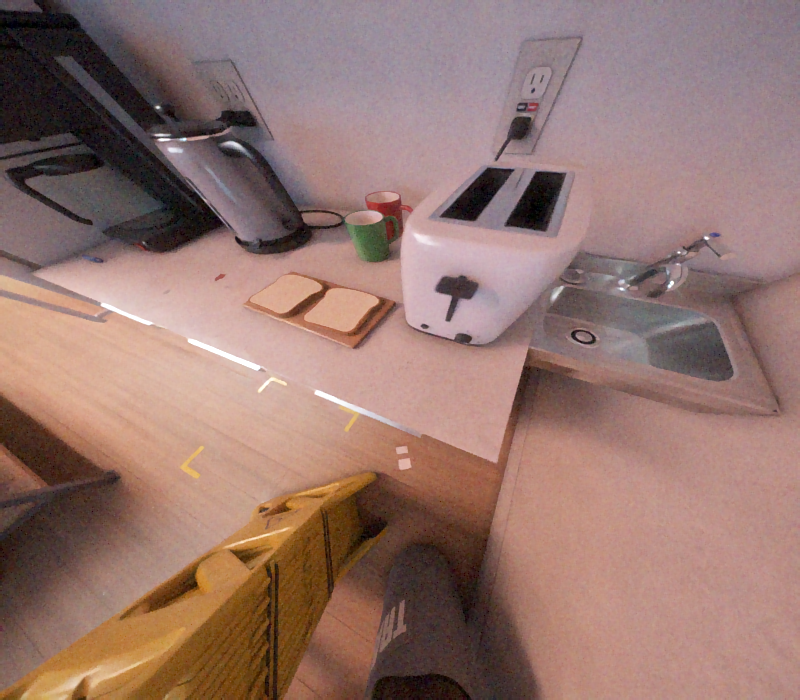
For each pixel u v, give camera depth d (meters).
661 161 0.289
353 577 0.722
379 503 0.839
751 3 0.185
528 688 0.418
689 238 0.360
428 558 0.685
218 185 0.332
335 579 0.553
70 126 0.318
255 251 0.448
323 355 0.296
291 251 0.459
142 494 0.885
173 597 0.412
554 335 0.511
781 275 0.362
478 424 0.234
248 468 0.927
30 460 0.979
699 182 0.295
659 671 0.284
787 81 0.210
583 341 0.496
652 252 0.401
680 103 0.243
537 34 0.234
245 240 0.434
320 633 0.654
